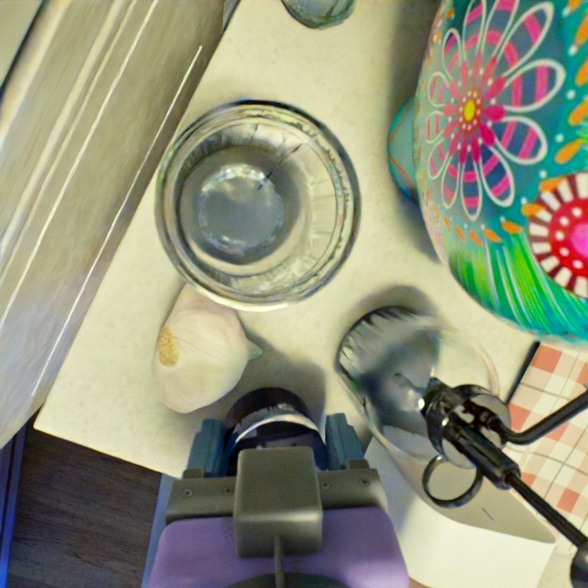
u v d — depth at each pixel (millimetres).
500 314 182
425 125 201
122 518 1207
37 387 469
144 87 326
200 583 141
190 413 265
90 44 212
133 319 249
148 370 255
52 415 247
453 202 182
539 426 165
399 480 234
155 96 368
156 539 1023
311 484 156
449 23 175
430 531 207
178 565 146
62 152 244
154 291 249
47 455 1135
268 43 240
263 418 231
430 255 282
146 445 262
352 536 158
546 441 319
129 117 326
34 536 1162
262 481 157
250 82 241
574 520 337
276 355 270
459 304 292
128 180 429
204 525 162
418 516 212
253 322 264
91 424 253
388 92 259
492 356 305
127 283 245
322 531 160
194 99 237
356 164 262
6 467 971
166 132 485
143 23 265
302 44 244
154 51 307
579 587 118
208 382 211
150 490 1211
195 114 238
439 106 184
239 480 158
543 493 327
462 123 168
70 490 1163
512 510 243
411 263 280
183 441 267
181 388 212
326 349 277
